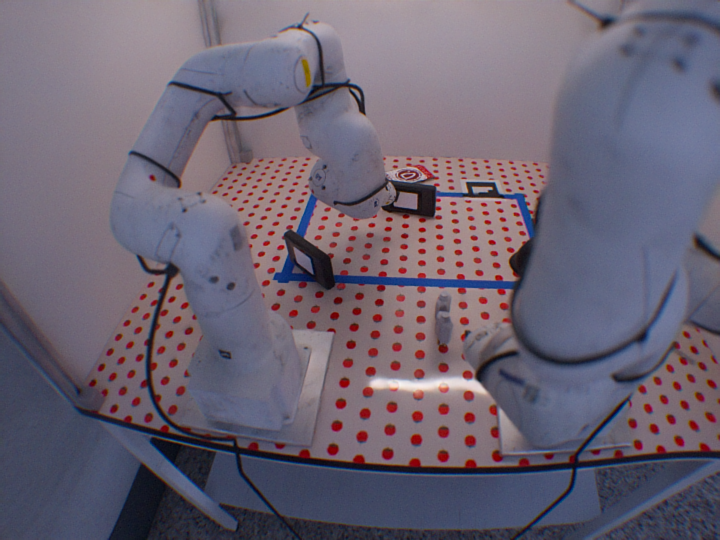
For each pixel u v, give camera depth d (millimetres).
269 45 400
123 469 913
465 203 867
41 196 457
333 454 463
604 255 150
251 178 1012
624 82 114
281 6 829
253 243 799
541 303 201
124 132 632
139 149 404
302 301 669
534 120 940
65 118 484
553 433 258
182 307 670
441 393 522
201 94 436
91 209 567
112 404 515
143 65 653
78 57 488
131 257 683
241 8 836
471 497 858
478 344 374
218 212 359
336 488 903
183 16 754
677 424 429
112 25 546
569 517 775
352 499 879
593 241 151
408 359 569
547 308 197
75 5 465
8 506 591
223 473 933
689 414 437
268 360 473
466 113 957
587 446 424
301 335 600
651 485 563
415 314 633
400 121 994
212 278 373
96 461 813
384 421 496
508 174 960
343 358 576
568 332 190
